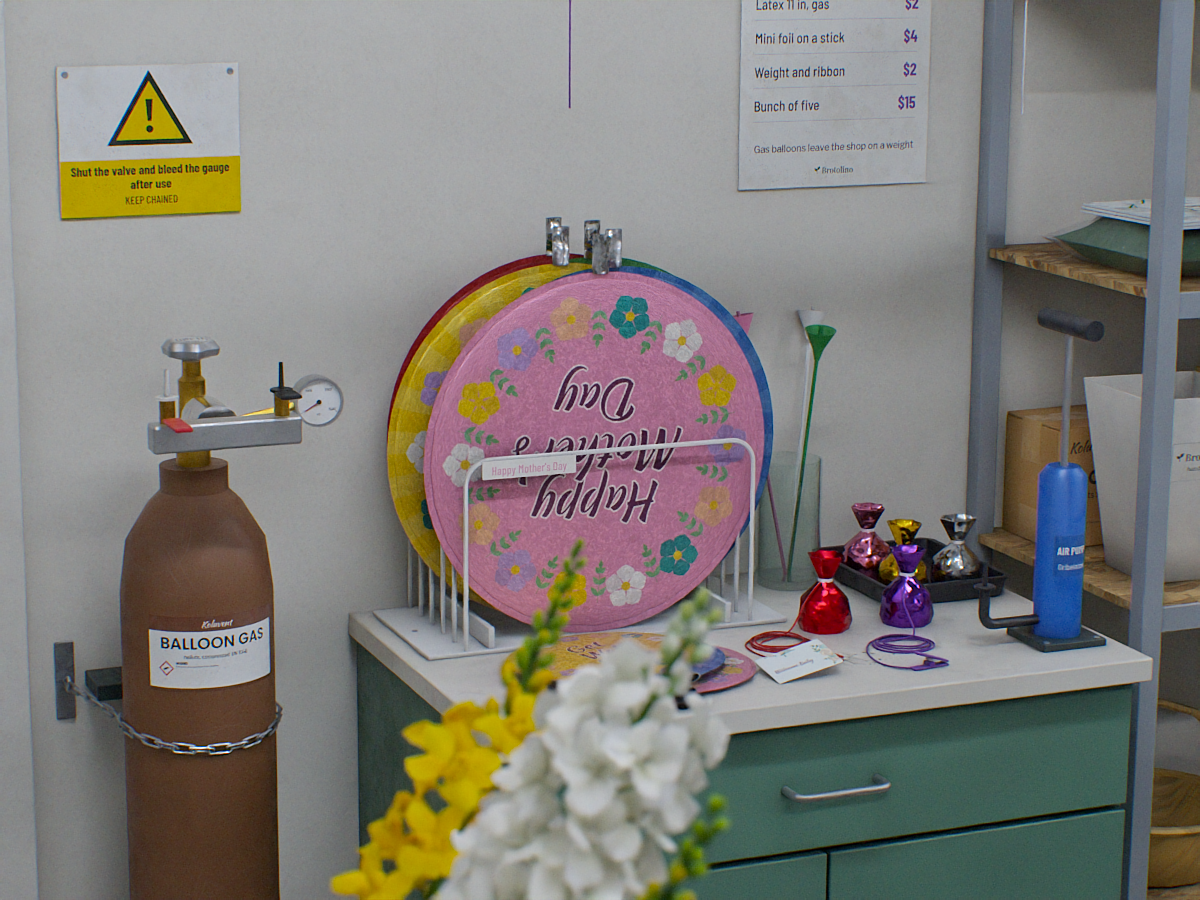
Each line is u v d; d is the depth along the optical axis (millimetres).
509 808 893
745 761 3110
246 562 3119
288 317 3344
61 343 3241
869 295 3653
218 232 3288
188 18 3221
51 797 3351
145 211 3243
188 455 3125
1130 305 3818
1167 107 3249
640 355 3294
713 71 3498
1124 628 3927
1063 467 3291
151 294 3272
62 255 3220
